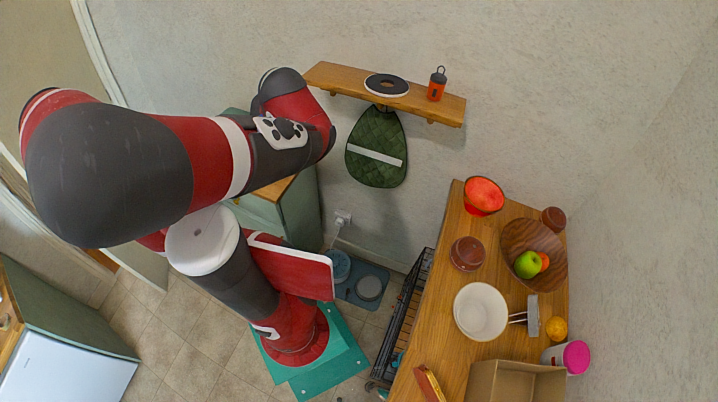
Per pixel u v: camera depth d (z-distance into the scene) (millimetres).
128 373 948
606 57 421
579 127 583
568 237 773
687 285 246
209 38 826
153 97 1276
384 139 841
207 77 993
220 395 1070
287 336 489
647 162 454
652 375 239
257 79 911
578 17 397
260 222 1102
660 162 403
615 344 384
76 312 878
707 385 117
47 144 86
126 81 1091
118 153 117
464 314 612
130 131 128
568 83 519
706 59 225
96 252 1439
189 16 767
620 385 306
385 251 1523
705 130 252
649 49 338
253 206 994
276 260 280
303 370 638
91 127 106
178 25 814
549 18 435
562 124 604
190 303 1366
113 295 1281
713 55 202
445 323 604
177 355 1157
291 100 464
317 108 482
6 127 343
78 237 104
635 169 502
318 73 704
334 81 679
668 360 220
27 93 425
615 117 505
